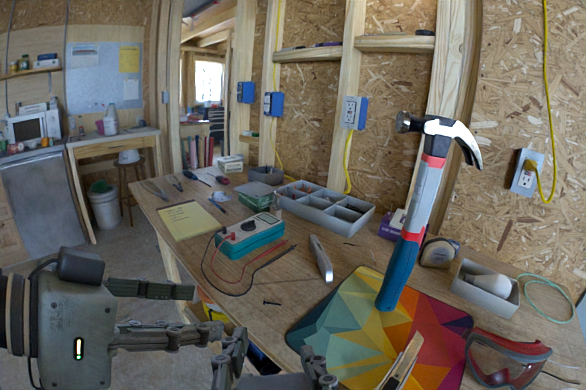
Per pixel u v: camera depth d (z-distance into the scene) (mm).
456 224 581
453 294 401
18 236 1061
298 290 411
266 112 985
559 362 192
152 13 1842
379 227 604
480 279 387
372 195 843
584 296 312
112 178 2090
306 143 995
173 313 1181
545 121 368
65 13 1164
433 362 265
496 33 389
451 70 505
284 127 1058
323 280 441
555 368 186
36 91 1233
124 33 1684
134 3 1625
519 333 282
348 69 704
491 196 502
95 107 1738
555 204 383
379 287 425
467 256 527
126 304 1153
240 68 1059
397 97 695
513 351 195
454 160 632
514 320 313
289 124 1033
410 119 252
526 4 305
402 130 259
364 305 381
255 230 520
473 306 364
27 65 1012
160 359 893
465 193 549
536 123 386
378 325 339
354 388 238
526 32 335
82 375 93
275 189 720
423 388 228
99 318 115
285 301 383
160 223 572
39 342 76
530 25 321
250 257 489
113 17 1538
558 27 269
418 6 557
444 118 247
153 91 2199
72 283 118
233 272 439
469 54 519
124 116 1999
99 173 1965
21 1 740
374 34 637
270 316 349
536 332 271
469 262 449
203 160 2316
